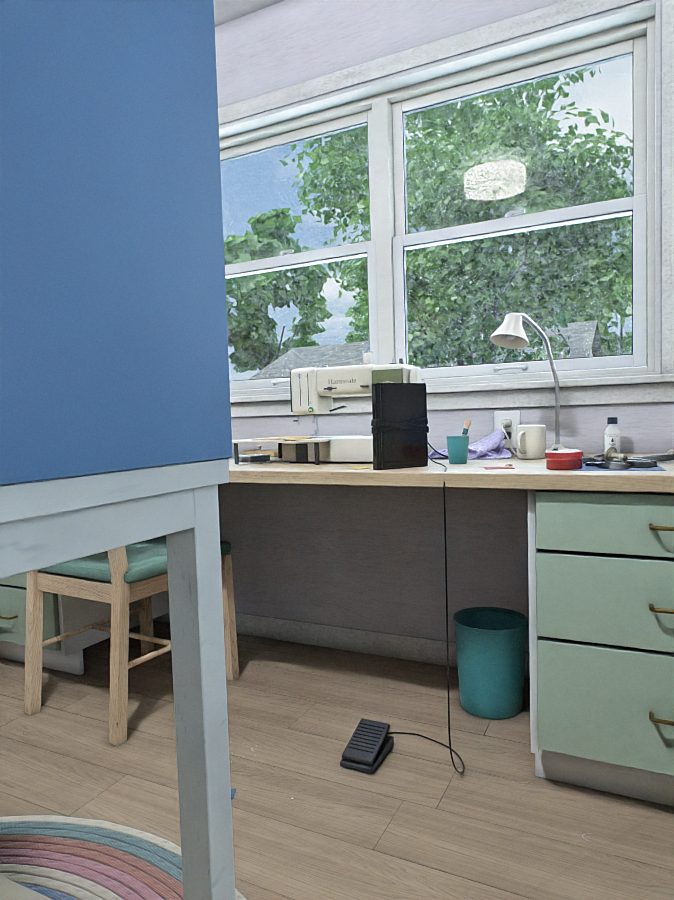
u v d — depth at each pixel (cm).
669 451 172.6
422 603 223.2
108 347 57.1
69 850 129.5
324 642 241.1
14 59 48.6
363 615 234.1
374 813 139.2
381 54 216.1
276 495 247.7
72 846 131.1
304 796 146.3
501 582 210.0
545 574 139.4
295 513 244.4
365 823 135.9
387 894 115.5
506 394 203.7
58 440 52.2
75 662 221.8
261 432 248.9
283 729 178.2
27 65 49.6
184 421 66.5
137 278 60.4
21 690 210.2
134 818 140.1
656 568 129.3
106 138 56.9
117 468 58.0
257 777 154.7
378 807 141.3
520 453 178.4
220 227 72.3
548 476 135.6
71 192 53.4
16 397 48.7
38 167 50.5
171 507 67.0
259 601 254.9
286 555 247.6
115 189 57.9
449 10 204.7
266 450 237.5
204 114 69.7
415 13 209.8
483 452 182.0
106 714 190.8
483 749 164.2
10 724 186.3
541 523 139.1
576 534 135.9
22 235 49.2
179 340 65.8
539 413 200.7
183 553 71.7
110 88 57.3
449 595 218.5
